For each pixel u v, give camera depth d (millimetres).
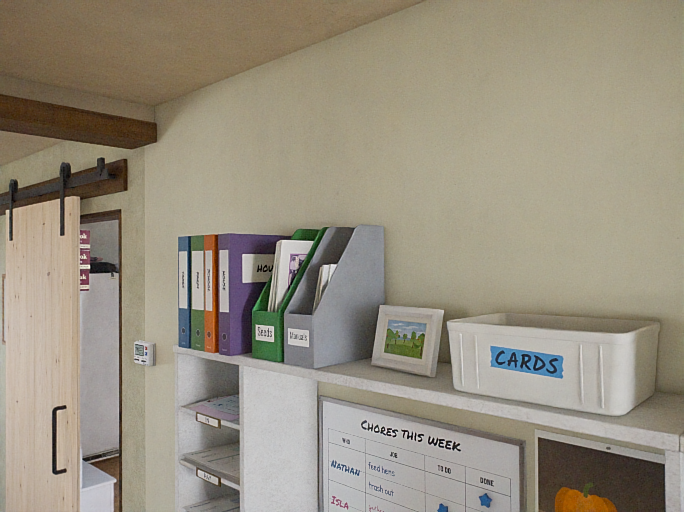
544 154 1109
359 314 1299
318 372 1176
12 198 3040
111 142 2141
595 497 1037
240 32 1475
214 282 1414
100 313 5300
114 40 1521
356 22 1418
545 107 1108
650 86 979
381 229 1360
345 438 1461
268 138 1693
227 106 1837
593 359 821
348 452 1454
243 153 1777
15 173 3270
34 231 2811
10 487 3047
